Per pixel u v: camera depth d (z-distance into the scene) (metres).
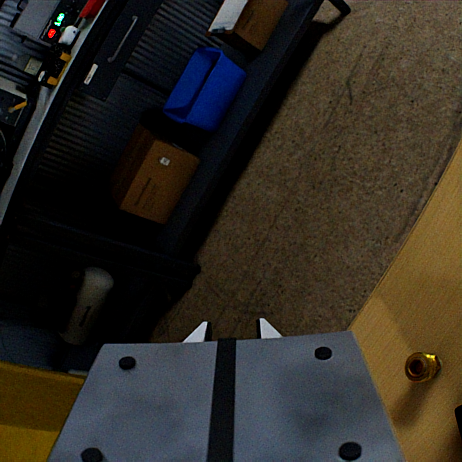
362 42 1.518
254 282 1.594
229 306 1.657
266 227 1.633
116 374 0.133
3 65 1.600
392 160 1.285
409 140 1.253
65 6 1.296
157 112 2.103
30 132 1.328
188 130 1.968
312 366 0.130
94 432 0.105
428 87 1.240
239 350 0.143
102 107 1.947
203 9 1.951
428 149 1.192
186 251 1.986
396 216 1.221
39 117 1.279
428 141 1.198
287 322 1.418
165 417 0.112
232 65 1.672
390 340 0.366
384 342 0.370
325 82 1.615
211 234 1.880
